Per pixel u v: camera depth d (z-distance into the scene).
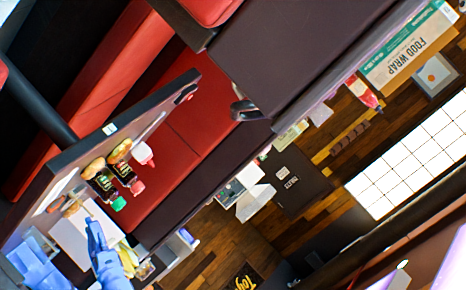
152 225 3.779
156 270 4.491
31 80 3.224
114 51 2.843
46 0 2.990
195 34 0.997
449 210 8.441
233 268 9.909
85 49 3.002
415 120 8.735
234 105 2.060
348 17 0.894
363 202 9.485
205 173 3.471
